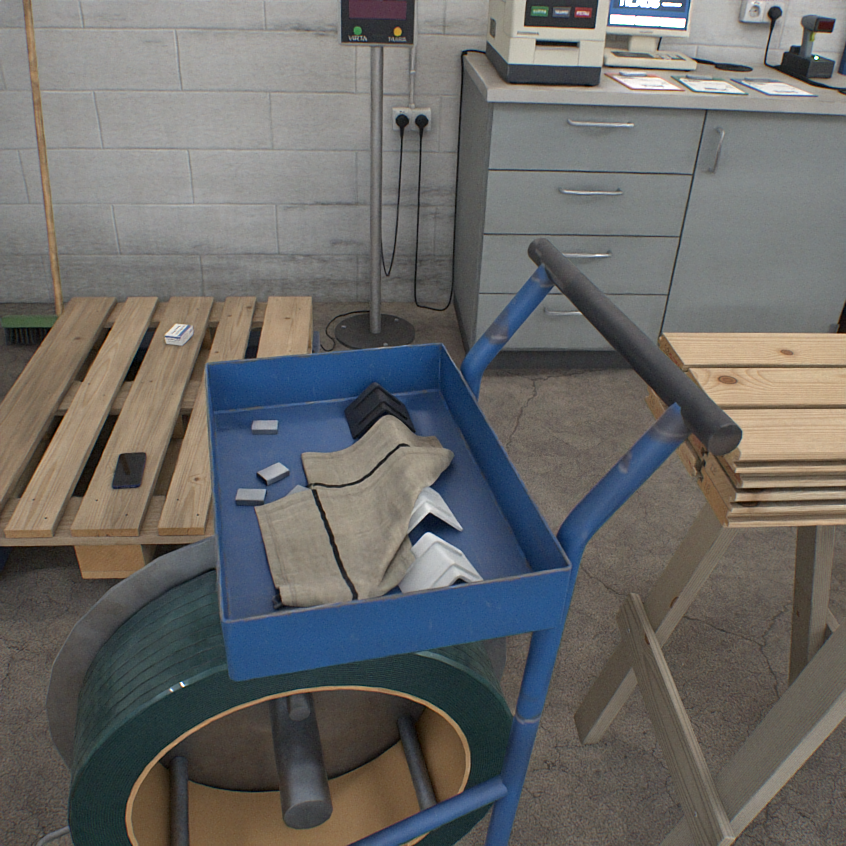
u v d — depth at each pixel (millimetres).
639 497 2277
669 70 2623
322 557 750
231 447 897
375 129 2620
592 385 2788
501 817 923
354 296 3260
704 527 1355
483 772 1046
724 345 1064
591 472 2367
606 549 2090
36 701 1632
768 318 2745
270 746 1151
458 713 963
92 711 897
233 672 630
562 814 1476
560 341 2736
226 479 848
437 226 3126
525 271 2587
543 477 2338
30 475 2098
